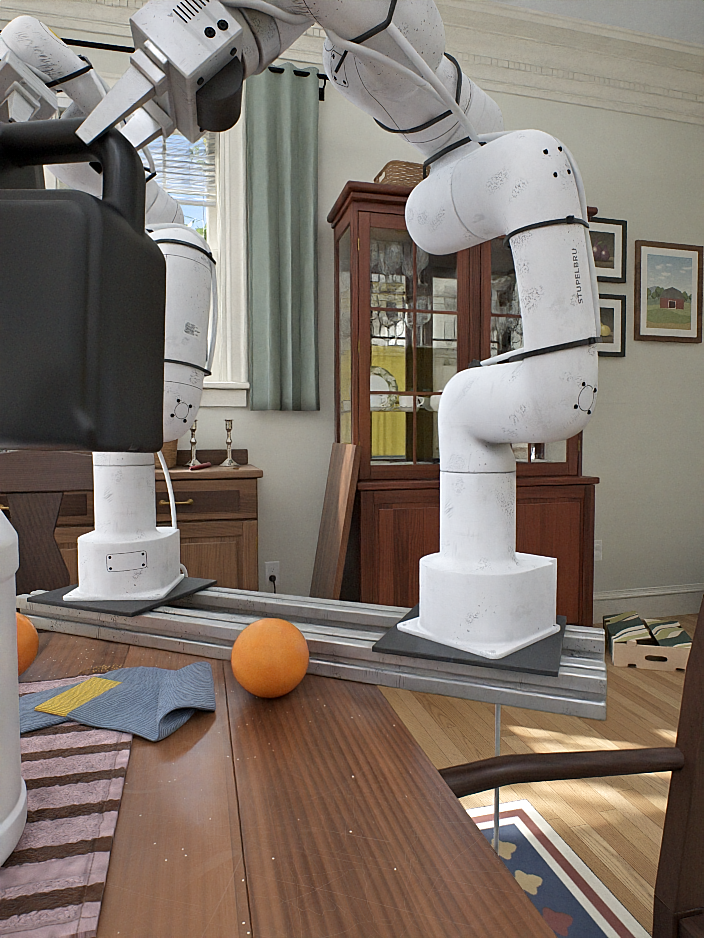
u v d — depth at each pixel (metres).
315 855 0.363
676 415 3.344
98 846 0.364
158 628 0.718
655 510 3.336
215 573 2.249
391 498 2.438
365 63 0.490
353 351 2.476
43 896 0.322
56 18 2.479
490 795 1.689
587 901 1.285
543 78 3.021
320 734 0.513
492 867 0.351
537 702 0.553
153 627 0.721
